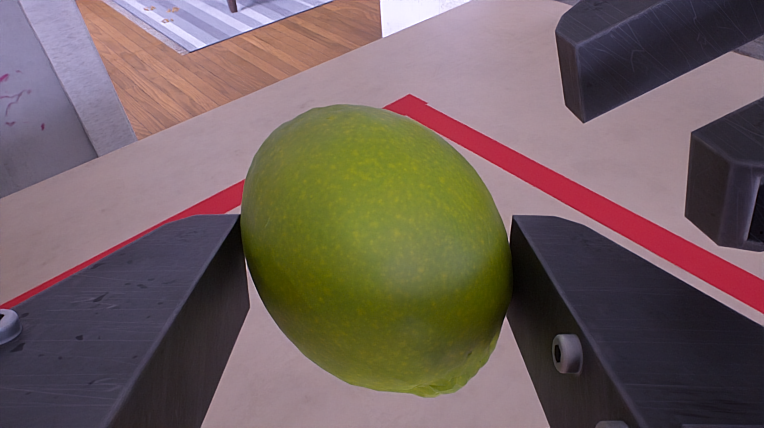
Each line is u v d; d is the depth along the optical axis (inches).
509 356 13.95
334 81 25.77
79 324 3.15
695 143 3.91
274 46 99.25
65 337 3.03
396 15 75.62
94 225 18.74
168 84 90.06
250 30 105.02
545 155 20.42
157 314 3.25
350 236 3.72
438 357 3.95
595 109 5.64
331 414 13.01
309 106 24.12
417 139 4.23
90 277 3.67
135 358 2.85
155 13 114.46
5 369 2.77
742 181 3.70
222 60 95.93
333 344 3.96
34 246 18.09
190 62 96.01
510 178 19.49
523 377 13.48
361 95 24.62
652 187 18.70
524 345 4.40
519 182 19.29
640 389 2.69
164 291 3.50
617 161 19.91
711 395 2.66
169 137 22.78
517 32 28.85
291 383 13.69
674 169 19.38
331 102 24.28
